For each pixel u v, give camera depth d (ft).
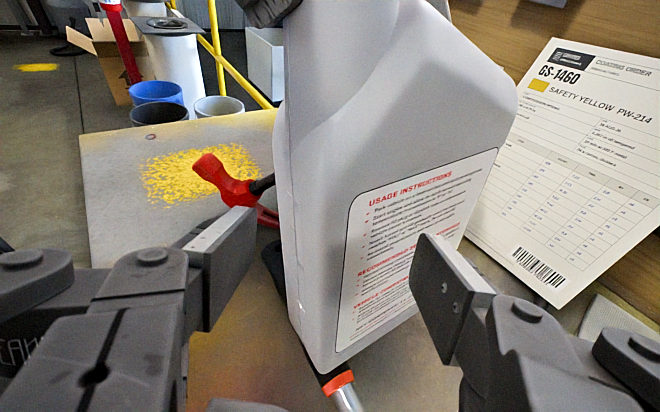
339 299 0.520
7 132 5.904
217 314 0.231
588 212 1.059
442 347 0.227
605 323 1.148
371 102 0.329
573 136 1.103
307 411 0.797
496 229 1.288
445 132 0.420
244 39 13.344
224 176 1.156
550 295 1.131
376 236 0.475
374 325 0.691
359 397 0.841
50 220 4.502
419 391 0.877
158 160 1.493
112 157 1.459
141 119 5.359
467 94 0.401
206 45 6.458
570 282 1.087
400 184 0.433
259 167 1.583
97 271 0.180
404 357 0.945
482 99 0.428
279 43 9.347
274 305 1.009
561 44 1.146
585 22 1.093
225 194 1.176
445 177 0.498
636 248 1.172
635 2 0.977
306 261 0.492
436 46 0.330
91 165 1.392
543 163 1.170
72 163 5.521
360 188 0.380
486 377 0.181
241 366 0.854
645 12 0.966
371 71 0.321
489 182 1.320
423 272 0.291
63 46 9.295
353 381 0.870
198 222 1.232
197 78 6.653
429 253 0.282
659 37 0.957
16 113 6.432
